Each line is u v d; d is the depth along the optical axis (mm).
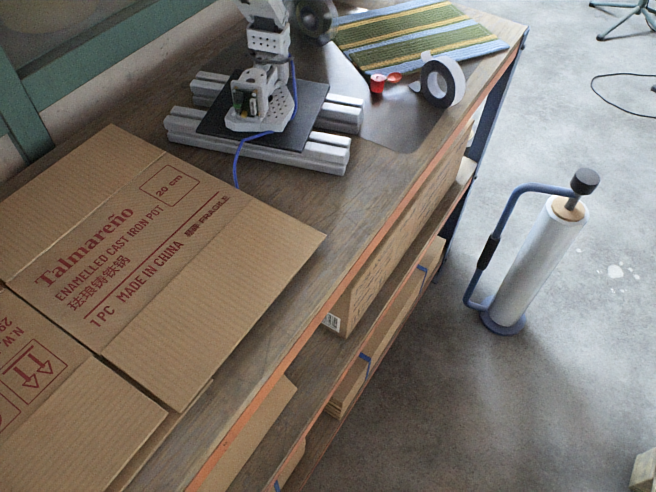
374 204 691
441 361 1495
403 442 1349
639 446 1353
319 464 1310
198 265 602
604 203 1902
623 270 1712
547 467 1316
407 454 1330
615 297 1645
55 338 542
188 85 846
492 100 1154
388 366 1481
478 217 1843
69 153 715
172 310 564
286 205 687
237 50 913
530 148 2081
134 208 658
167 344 539
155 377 516
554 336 1553
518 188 1154
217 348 538
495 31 976
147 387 510
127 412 493
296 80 779
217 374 538
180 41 930
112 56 798
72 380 511
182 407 498
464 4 2807
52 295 575
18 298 571
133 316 561
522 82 2364
